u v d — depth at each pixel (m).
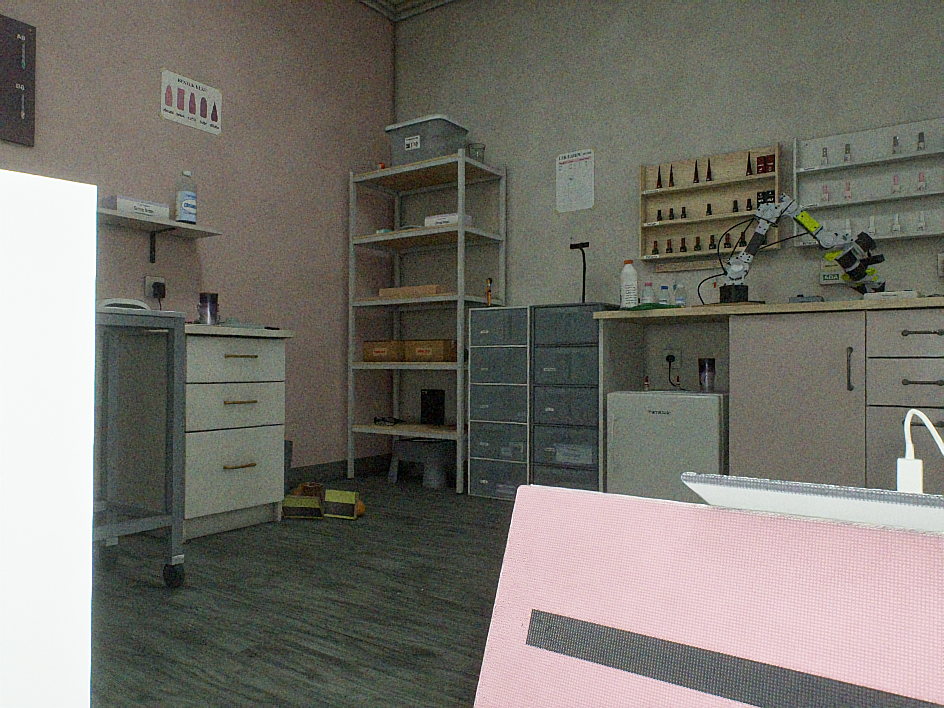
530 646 0.404
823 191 2.842
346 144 3.906
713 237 3.092
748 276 3.044
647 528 0.395
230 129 3.291
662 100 3.277
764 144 3.014
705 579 0.368
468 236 3.742
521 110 3.719
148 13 2.964
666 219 3.246
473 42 3.906
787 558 0.351
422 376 4.079
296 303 3.610
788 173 2.957
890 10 2.752
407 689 1.362
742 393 2.598
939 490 2.245
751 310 2.565
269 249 3.472
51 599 0.358
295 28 3.613
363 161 4.016
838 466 2.412
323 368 3.759
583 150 3.506
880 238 2.704
